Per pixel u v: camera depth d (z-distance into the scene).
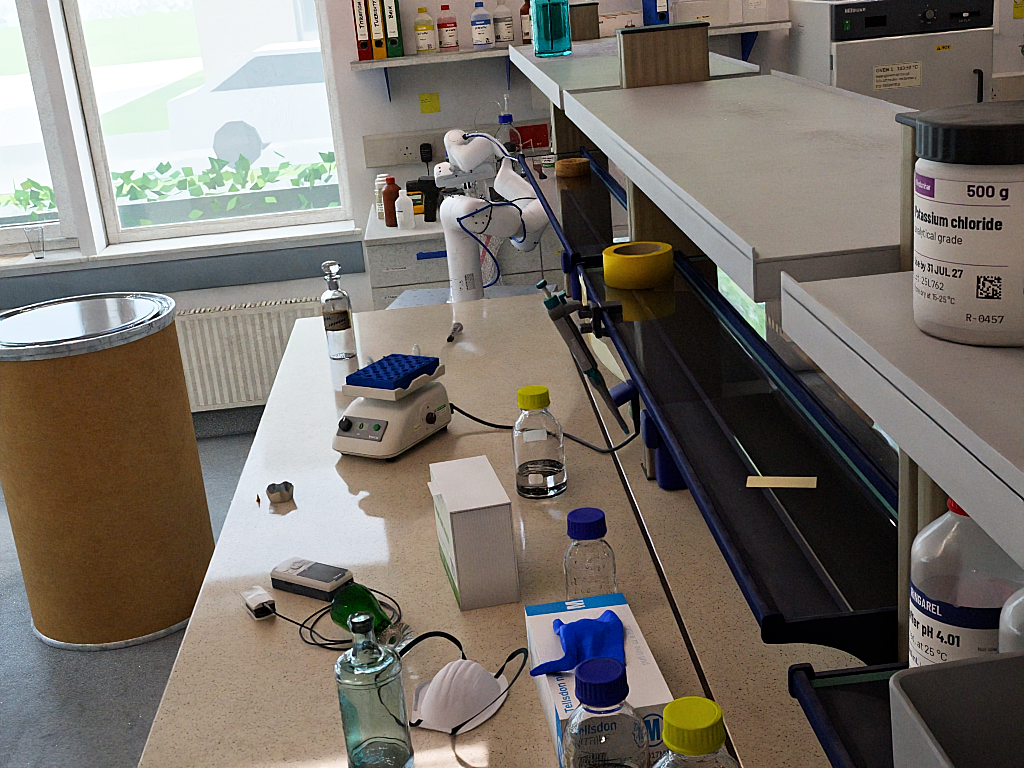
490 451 2.353
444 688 1.520
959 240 0.615
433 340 3.090
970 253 0.613
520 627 1.721
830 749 0.774
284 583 1.880
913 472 0.864
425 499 2.167
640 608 1.741
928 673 0.407
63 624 3.638
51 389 3.395
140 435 3.524
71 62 4.973
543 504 2.102
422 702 1.555
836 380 0.679
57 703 3.382
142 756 1.511
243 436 5.260
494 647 1.677
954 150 0.605
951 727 0.413
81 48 4.988
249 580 1.932
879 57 4.367
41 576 3.612
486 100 4.965
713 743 1.077
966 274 0.618
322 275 5.114
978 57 4.390
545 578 1.851
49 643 3.686
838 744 0.771
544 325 3.128
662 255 1.871
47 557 3.573
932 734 0.375
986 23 4.360
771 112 1.535
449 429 2.484
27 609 3.926
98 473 3.486
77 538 3.532
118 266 5.058
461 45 4.894
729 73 2.035
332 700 1.589
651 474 2.157
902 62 4.378
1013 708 0.413
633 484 2.148
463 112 4.973
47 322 3.606
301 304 5.037
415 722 1.516
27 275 5.046
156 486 3.587
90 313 3.664
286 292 5.145
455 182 4.236
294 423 2.600
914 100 4.421
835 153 1.210
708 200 1.045
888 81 4.394
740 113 1.552
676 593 1.773
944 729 0.413
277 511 2.175
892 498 1.092
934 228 0.627
